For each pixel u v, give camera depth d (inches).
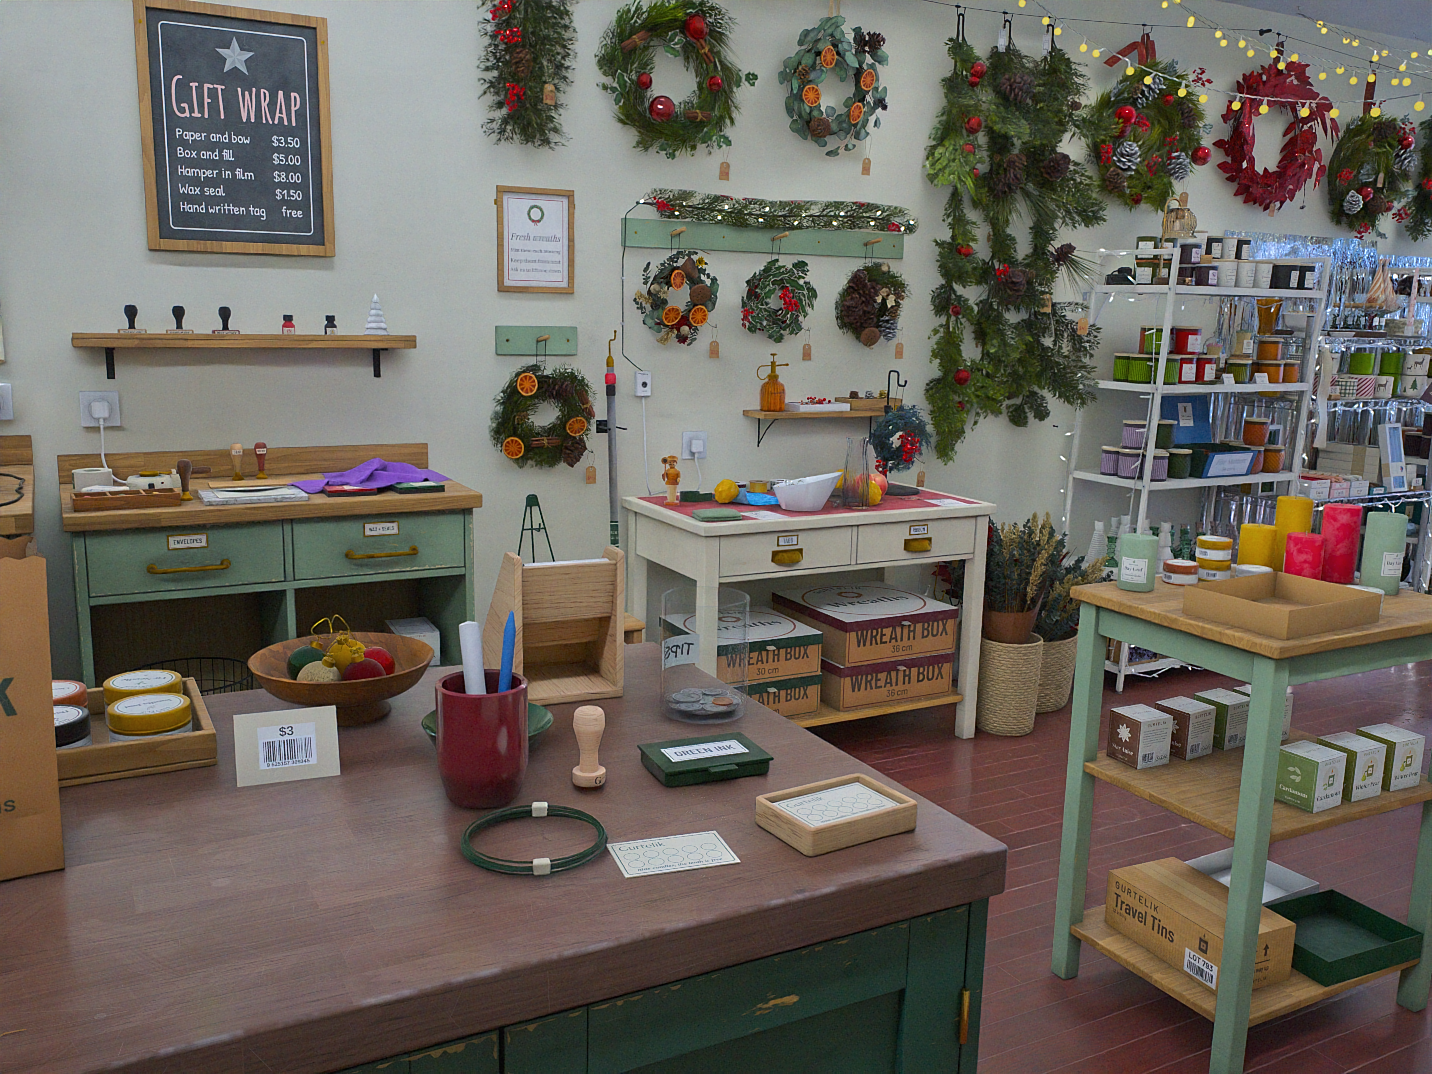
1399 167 195.78
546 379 135.91
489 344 134.96
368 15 123.09
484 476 137.37
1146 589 90.88
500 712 37.10
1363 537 214.80
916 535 141.74
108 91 113.61
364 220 126.40
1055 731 154.35
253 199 120.63
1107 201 173.69
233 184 119.54
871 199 155.03
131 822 36.39
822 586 158.02
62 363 115.76
